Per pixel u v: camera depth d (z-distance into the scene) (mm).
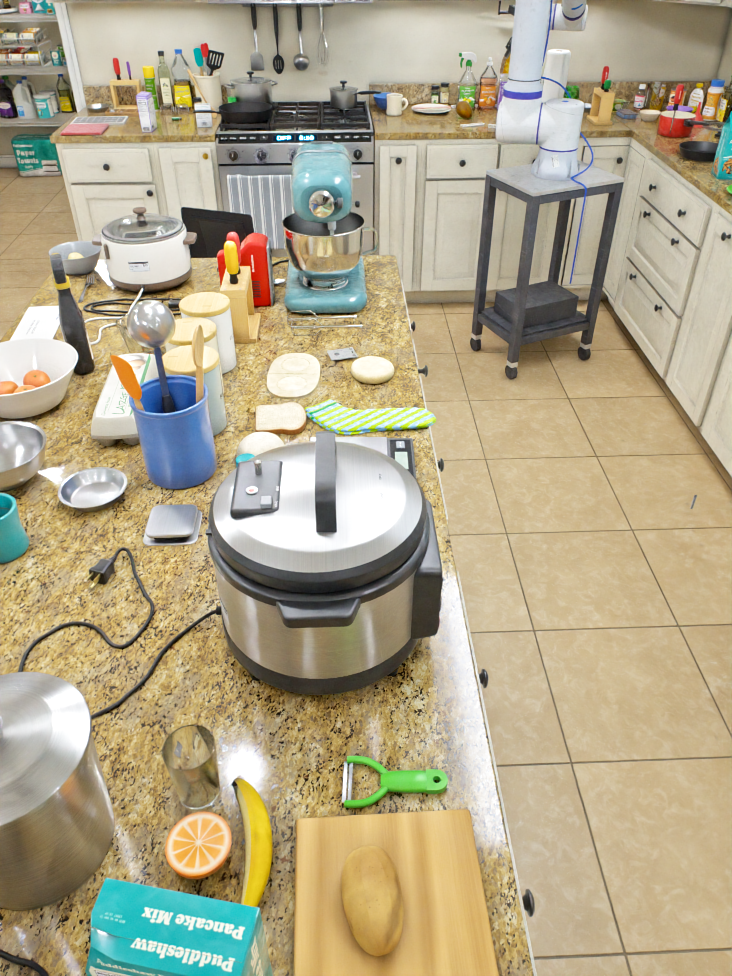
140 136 3600
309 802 935
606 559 2605
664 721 2090
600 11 3920
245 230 3103
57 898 835
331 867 856
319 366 1798
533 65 2981
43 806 730
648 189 3463
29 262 4747
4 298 4317
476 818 919
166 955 609
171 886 855
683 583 2513
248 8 3848
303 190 1820
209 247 3225
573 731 2065
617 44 4016
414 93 4101
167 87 3970
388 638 1017
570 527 2738
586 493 2895
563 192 3109
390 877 799
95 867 862
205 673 1091
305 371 1779
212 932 622
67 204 5654
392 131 3656
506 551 2637
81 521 1359
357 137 3646
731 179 3022
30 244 4996
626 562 2593
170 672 1093
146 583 1235
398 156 3691
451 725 1022
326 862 861
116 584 1233
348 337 1931
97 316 2029
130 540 1318
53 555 1288
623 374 3622
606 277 4103
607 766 1982
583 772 1968
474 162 3721
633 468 3022
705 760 1996
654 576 2542
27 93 5873
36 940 811
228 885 856
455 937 798
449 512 2805
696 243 3017
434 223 3898
